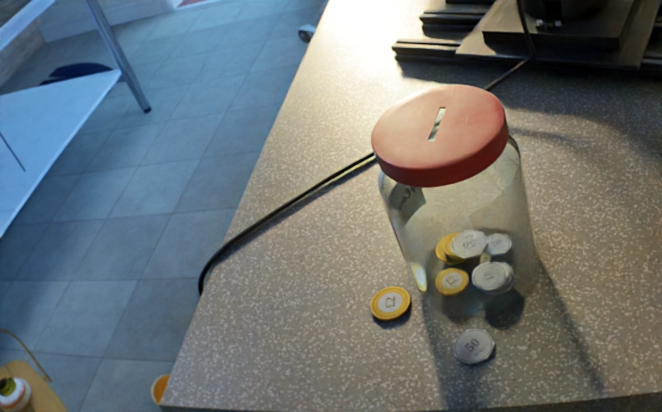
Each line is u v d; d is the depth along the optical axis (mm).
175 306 1708
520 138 548
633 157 494
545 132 547
